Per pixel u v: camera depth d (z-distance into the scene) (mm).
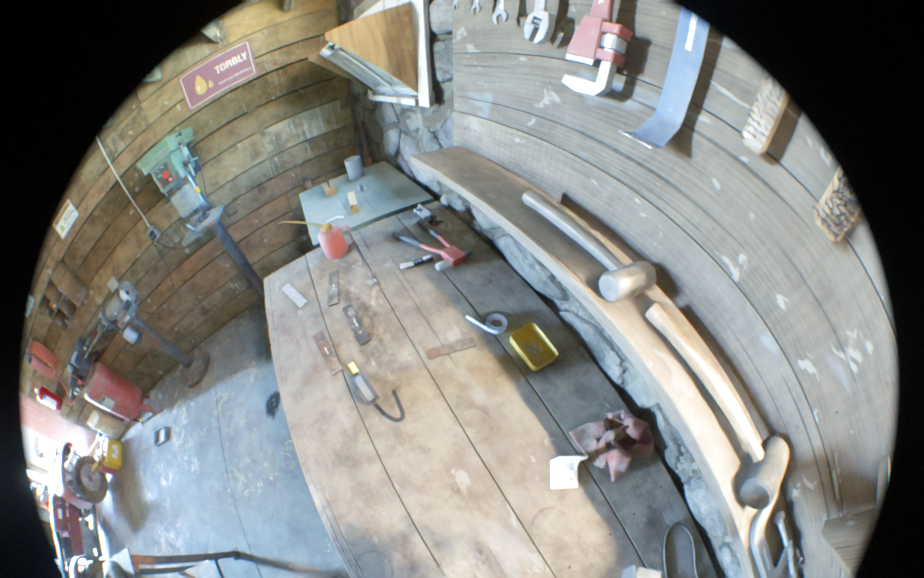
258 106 757
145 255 856
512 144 429
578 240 358
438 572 452
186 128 441
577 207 408
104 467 1035
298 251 1798
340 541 473
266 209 1338
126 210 510
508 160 473
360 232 851
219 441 1434
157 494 1212
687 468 476
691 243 253
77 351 578
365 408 589
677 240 272
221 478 1329
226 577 1052
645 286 310
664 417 503
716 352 292
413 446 556
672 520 464
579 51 137
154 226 774
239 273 1595
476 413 583
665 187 237
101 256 515
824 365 112
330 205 962
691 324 319
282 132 944
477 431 567
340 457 545
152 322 1235
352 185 1035
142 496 1174
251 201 1215
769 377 209
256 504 1283
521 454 546
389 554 466
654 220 288
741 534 191
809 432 148
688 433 260
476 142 512
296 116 900
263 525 1234
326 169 1361
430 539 480
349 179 1068
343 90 895
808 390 145
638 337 307
